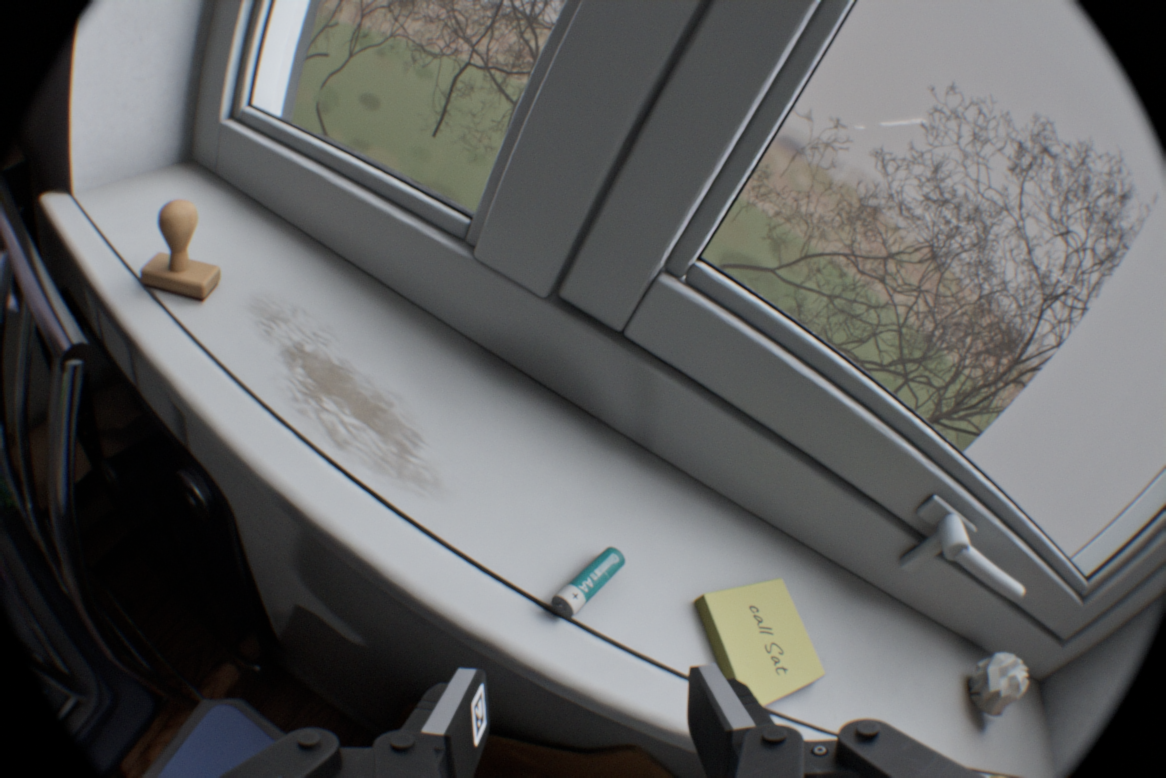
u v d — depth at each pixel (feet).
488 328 1.093
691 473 1.105
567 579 0.767
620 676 0.663
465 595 0.665
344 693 2.070
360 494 0.708
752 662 0.736
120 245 0.768
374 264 1.114
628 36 0.684
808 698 0.746
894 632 0.987
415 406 0.902
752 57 0.658
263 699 2.166
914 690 0.847
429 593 0.643
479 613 0.653
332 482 0.696
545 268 0.970
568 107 0.786
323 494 0.672
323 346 0.897
